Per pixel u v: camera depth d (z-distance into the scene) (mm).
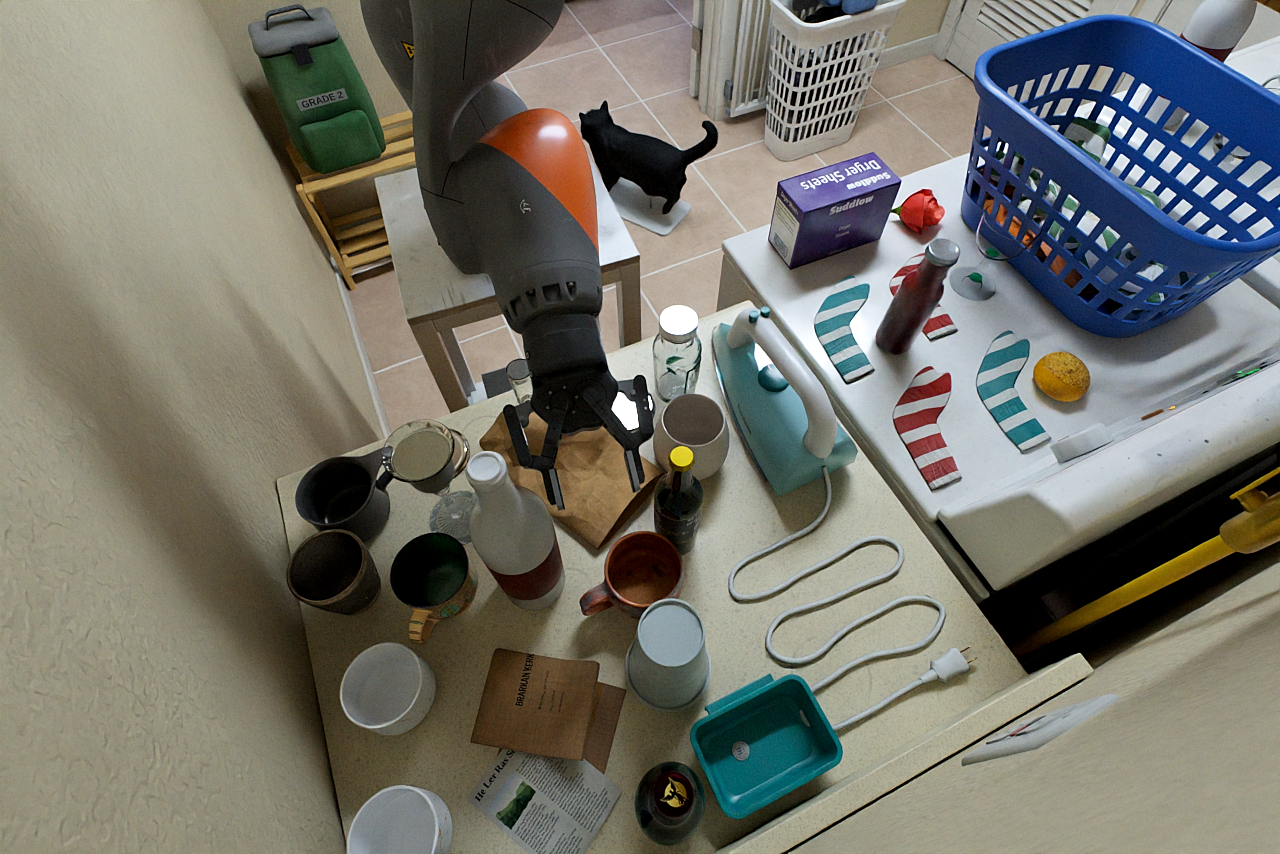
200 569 589
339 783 677
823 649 729
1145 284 830
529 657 730
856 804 568
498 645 746
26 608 380
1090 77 1024
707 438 869
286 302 1347
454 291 1083
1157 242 779
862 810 564
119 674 434
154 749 438
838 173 985
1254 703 254
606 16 3202
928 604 759
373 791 672
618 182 2542
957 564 802
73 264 582
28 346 475
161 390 652
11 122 574
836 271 1033
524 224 576
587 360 587
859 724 695
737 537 807
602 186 1211
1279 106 856
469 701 715
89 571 444
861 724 695
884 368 933
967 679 716
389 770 682
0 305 463
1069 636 1547
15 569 383
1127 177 1140
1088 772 286
